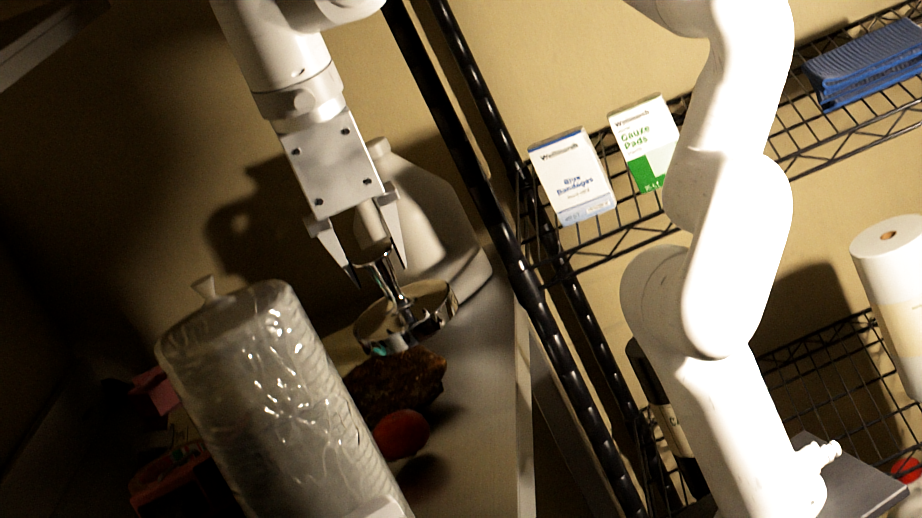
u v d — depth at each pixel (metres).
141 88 2.108
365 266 1.491
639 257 1.571
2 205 2.106
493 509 1.500
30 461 1.892
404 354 1.806
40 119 2.090
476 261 2.087
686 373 1.566
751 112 1.555
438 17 2.133
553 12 2.205
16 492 1.829
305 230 2.205
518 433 1.648
